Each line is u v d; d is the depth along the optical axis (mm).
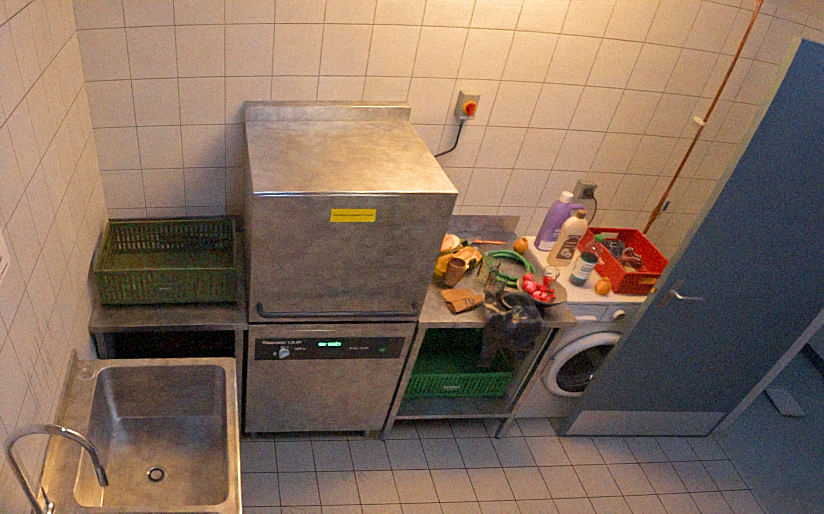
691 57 2027
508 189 2532
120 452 2089
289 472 2748
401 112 2204
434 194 1795
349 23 2015
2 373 1346
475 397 2778
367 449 2836
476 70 2132
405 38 2050
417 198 1807
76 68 2039
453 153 2405
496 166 2446
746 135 1629
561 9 1939
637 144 2334
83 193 2170
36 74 1580
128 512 1590
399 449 2832
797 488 2577
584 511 2547
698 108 2186
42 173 1655
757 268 1991
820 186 1698
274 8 1979
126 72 2152
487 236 2665
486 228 2684
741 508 2516
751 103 2142
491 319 2206
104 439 2039
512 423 2935
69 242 1966
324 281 2069
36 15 1561
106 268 2404
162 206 2613
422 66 2128
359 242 1939
